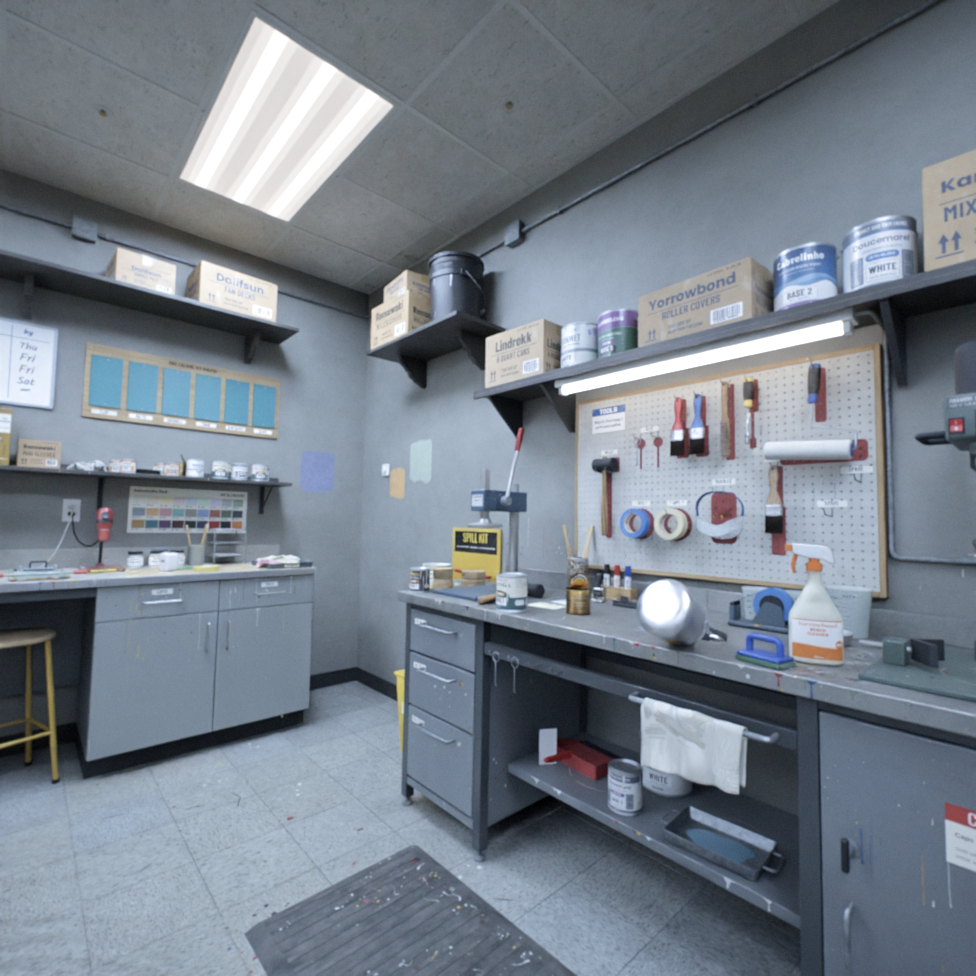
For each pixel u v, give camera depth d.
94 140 2.348
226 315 2.950
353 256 3.353
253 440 3.310
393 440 3.536
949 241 1.237
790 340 1.525
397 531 3.436
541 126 2.215
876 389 1.504
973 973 0.867
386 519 3.548
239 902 1.579
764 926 1.522
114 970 1.336
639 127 2.194
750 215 1.829
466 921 1.505
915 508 1.447
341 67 1.937
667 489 1.981
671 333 1.774
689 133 2.021
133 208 2.866
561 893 1.642
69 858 1.765
